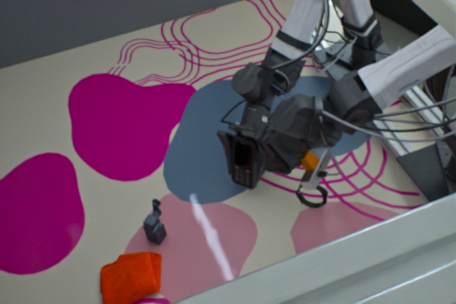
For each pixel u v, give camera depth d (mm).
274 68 1045
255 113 1103
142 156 1301
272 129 968
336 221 1141
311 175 988
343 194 1186
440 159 1166
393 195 1175
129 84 1479
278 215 1162
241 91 1053
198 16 1667
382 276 197
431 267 198
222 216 1170
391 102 861
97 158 1307
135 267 1060
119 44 1601
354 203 1168
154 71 1508
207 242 1130
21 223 1195
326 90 1409
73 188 1251
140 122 1379
